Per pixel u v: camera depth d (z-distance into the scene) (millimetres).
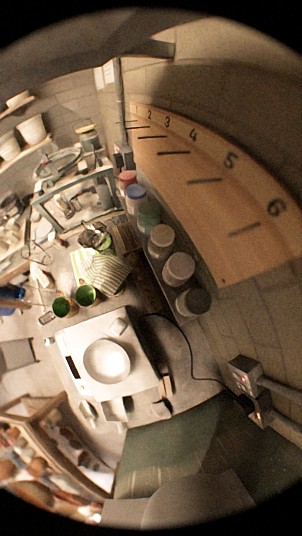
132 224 447
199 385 419
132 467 139
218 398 386
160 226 333
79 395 397
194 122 116
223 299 287
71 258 589
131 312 473
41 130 357
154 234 326
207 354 462
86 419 353
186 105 115
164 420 374
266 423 120
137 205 400
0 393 848
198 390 411
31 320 1307
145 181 439
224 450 129
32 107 255
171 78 85
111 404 390
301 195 68
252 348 217
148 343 482
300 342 101
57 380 1091
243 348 252
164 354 468
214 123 106
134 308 525
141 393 413
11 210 605
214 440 184
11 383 969
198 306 273
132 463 157
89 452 585
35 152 525
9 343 867
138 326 484
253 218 124
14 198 582
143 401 400
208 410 343
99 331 398
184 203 252
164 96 128
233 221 157
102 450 732
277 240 104
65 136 542
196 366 448
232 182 127
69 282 555
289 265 111
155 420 365
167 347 477
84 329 398
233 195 137
